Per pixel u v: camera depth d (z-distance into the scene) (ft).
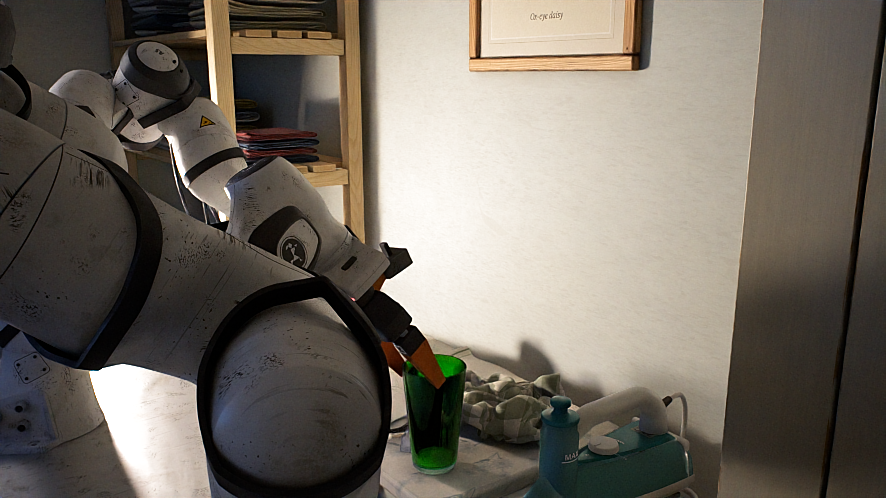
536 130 5.061
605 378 4.858
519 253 5.373
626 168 4.485
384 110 6.561
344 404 1.338
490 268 5.665
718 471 4.248
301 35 6.269
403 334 3.051
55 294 1.381
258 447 1.295
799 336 1.993
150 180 9.043
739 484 2.207
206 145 4.204
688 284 4.240
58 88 3.950
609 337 4.781
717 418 4.205
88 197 1.416
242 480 1.293
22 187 1.356
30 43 8.055
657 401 3.351
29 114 1.925
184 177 4.236
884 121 1.752
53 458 3.537
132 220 1.448
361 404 1.361
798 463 2.045
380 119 6.634
